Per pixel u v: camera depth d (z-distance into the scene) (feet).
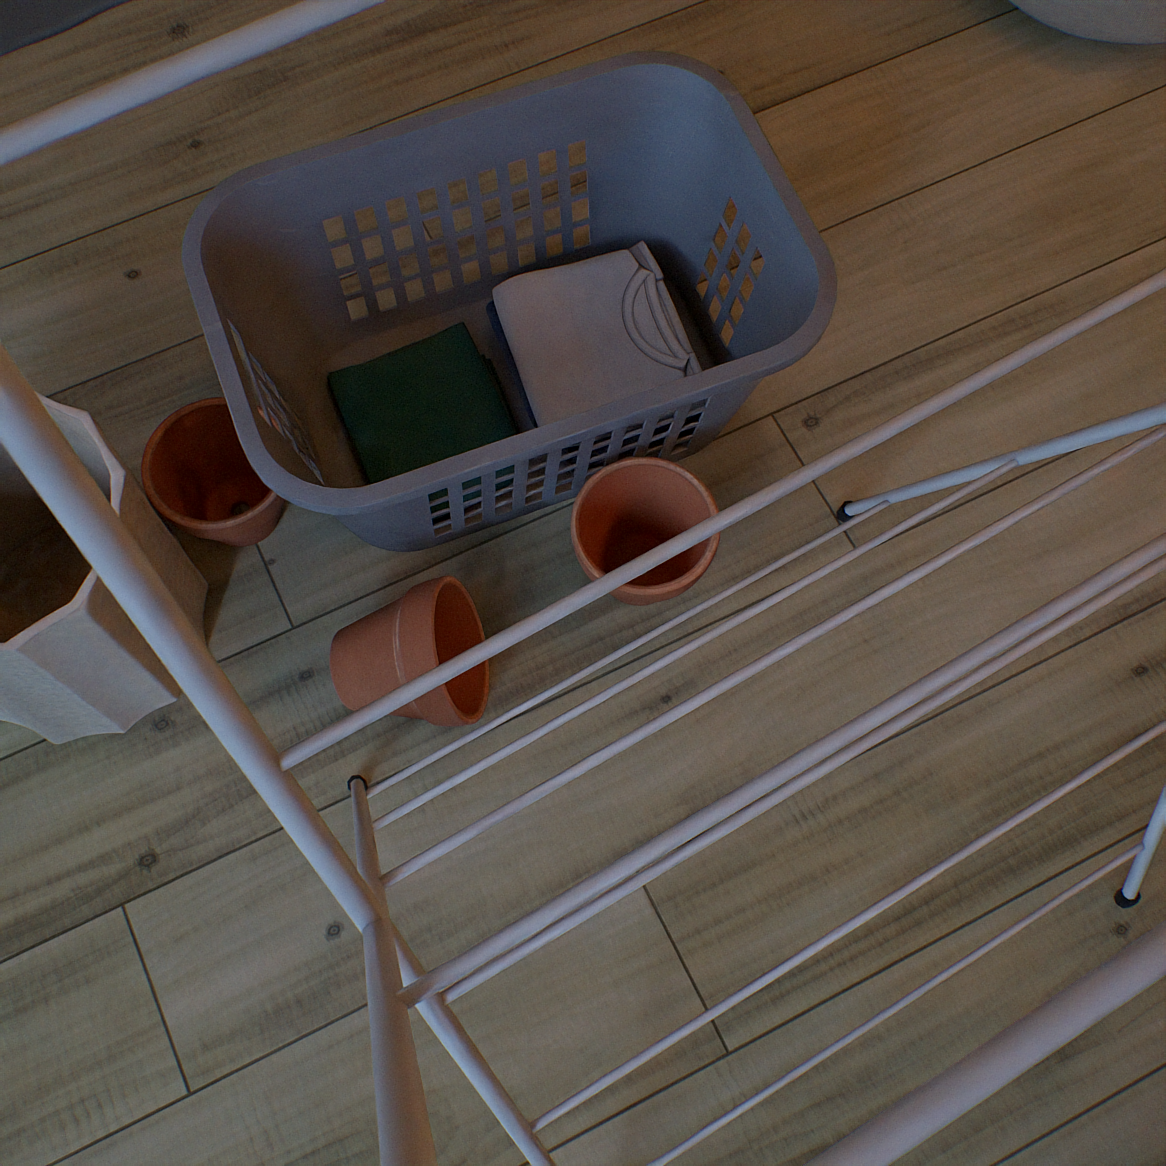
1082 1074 3.910
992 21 5.470
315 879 4.108
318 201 4.216
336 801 4.202
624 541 4.522
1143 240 5.056
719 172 4.369
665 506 4.370
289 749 1.517
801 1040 3.940
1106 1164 3.818
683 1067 3.908
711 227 4.541
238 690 4.340
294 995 3.976
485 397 4.691
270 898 4.085
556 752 4.270
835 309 4.925
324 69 5.342
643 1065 3.909
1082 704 4.347
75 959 4.011
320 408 4.731
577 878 4.117
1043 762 4.271
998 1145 3.835
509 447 3.702
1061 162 5.195
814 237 3.983
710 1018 2.858
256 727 1.454
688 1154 3.818
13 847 4.138
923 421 4.747
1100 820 4.200
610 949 4.036
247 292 4.269
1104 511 4.616
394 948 1.690
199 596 4.369
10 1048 3.912
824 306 3.890
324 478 4.557
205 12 5.452
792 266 4.088
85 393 4.761
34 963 4.005
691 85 4.261
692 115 4.346
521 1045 3.928
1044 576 4.520
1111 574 1.610
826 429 4.731
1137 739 3.102
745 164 4.186
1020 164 5.189
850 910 4.086
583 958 4.025
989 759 4.273
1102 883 4.125
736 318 4.906
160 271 4.964
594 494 4.227
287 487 3.649
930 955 4.037
